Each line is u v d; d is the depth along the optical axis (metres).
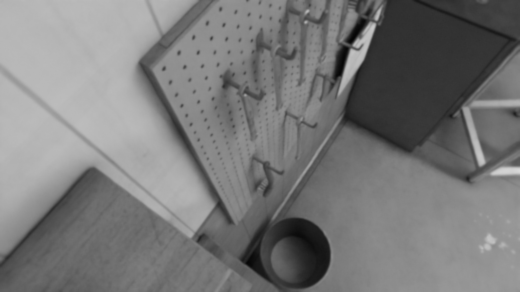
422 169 1.953
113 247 0.342
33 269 0.337
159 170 0.525
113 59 0.335
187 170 0.611
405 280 1.714
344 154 2.018
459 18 1.190
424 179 1.927
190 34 0.382
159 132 0.471
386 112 1.839
